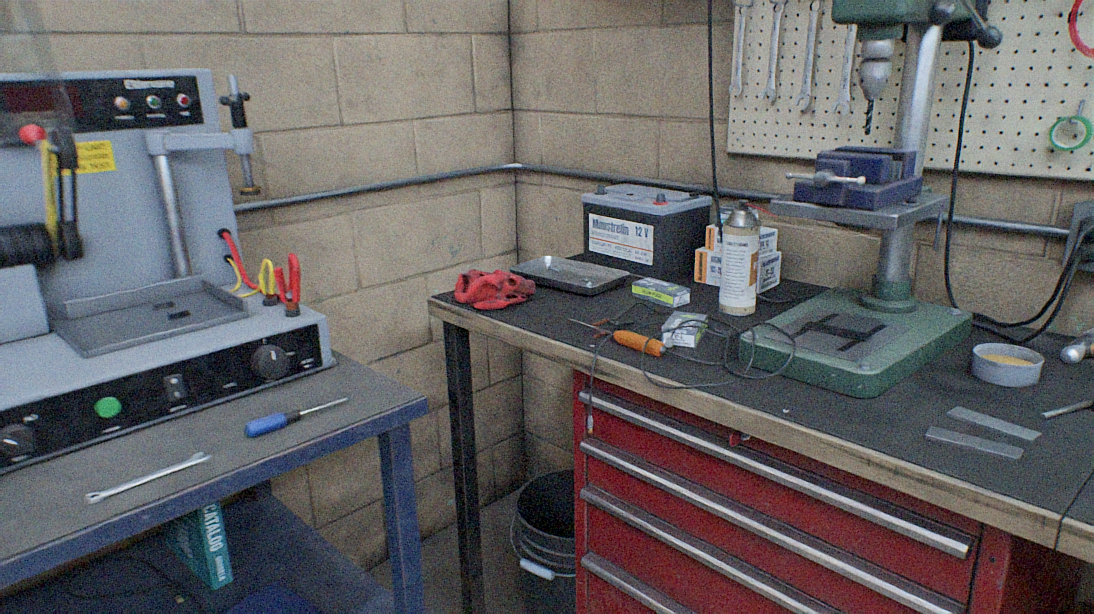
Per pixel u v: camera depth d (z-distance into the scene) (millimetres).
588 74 1933
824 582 1097
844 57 1406
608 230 1700
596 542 1446
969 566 941
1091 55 1186
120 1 1450
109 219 1340
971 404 1064
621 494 1362
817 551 1068
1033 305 1342
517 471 2510
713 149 1416
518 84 2123
